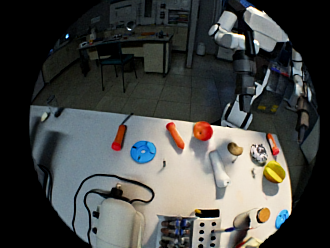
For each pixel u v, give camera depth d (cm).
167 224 21.2
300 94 41.5
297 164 123.6
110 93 201.4
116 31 310.8
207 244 20.7
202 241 21.4
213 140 51.6
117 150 45.2
